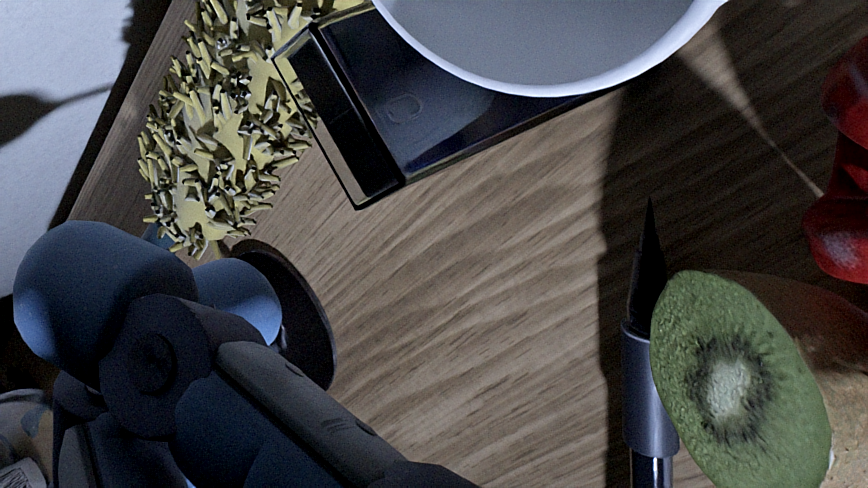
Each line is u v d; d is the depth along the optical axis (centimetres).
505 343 34.8
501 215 33.4
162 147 42.4
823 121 24.8
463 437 37.8
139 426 10.1
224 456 9.4
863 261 21.7
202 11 38.3
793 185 25.7
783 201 26.0
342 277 41.1
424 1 20.7
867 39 22.5
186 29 45.8
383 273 38.9
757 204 26.6
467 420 37.3
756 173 26.4
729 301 24.3
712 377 25.3
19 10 43.8
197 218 42.9
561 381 33.3
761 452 24.2
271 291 14.8
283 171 42.5
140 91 50.7
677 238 28.6
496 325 34.9
